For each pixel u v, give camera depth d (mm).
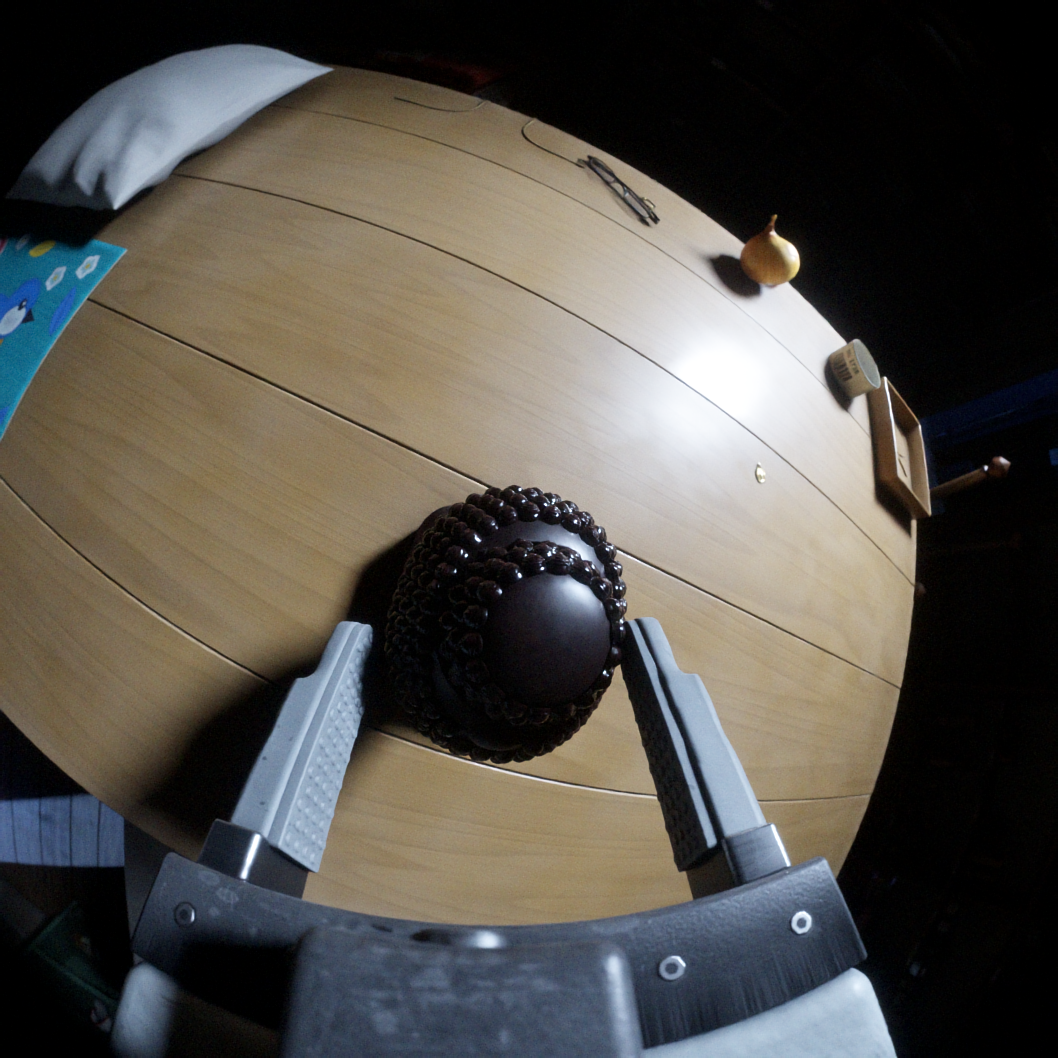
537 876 218
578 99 1388
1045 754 489
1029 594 843
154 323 194
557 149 359
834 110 745
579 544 126
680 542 300
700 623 294
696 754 69
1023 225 604
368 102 291
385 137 287
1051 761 447
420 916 185
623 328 322
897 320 1475
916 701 1247
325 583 216
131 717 152
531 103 578
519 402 277
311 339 236
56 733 120
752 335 389
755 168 1225
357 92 290
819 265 1587
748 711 298
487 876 208
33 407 144
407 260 269
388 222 270
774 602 326
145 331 190
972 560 1215
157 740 156
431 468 249
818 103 774
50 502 148
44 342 146
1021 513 907
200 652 181
